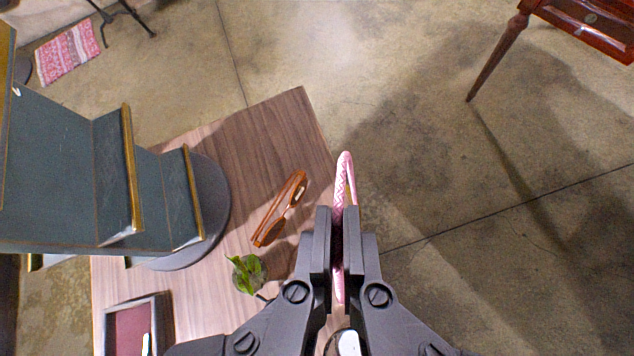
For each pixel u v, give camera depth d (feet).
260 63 5.384
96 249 0.903
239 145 1.518
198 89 5.490
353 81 4.851
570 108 4.004
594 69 4.106
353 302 0.305
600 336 3.176
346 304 0.348
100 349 1.321
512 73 4.333
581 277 3.377
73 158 0.928
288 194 1.375
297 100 1.534
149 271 1.394
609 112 3.885
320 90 4.927
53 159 0.858
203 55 5.746
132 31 6.420
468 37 4.675
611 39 2.350
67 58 6.545
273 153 1.462
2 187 0.554
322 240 0.351
